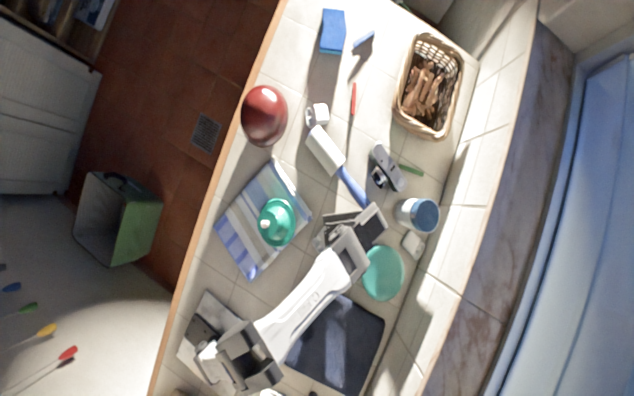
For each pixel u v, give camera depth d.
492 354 0.549
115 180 1.538
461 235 0.674
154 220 1.741
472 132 0.794
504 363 0.530
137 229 1.562
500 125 0.639
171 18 1.827
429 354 0.618
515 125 0.549
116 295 1.380
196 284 0.901
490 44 0.829
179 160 1.821
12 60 1.061
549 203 0.531
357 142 0.882
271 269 0.891
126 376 0.993
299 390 0.887
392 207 0.878
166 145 1.825
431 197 0.873
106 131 1.844
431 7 1.650
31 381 0.674
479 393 0.548
